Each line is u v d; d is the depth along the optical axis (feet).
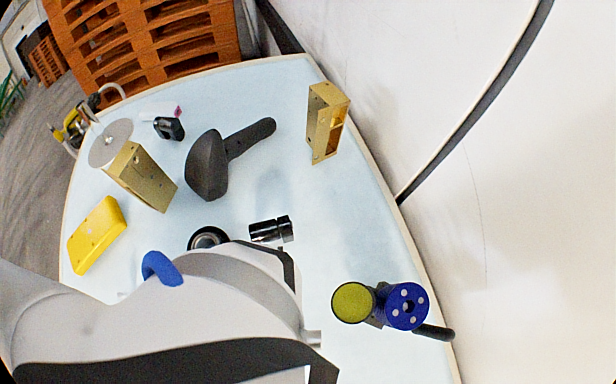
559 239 0.291
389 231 0.911
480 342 0.566
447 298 0.791
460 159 0.624
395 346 0.676
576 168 0.231
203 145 0.753
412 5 0.551
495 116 0.443
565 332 0.202
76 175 0.890
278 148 1.075
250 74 1.380
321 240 0.873
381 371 0.623
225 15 2.986
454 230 0.716
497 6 0.274
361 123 1.259
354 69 1.134
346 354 0.659
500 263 0.505
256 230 0.707
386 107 0.965
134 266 0.724
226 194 0.935
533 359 0.286
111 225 0.709
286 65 1.457
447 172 0.700
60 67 7.040
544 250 0.340
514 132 0.397
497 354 0.460
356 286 0.555
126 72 3.127
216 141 0.757
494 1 0.272
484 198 0.553
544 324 0.293
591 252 0.183
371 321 0.671
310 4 1.381
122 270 0.702
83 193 0.842
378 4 0.712
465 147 0.589
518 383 0.302
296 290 0.336
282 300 0.241
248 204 0.922
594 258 0.170
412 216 0.985
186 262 0.225
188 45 3.678
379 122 1.065
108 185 0.890
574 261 0.235
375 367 0.633
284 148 1.078
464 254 0.675
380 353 0.662
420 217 0.923
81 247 0.616
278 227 0.730
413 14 0.571
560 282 0.271
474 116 0.550
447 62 0.539
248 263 0.266
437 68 0.590
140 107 1.194
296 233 0.879
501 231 0.498
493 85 0.439
